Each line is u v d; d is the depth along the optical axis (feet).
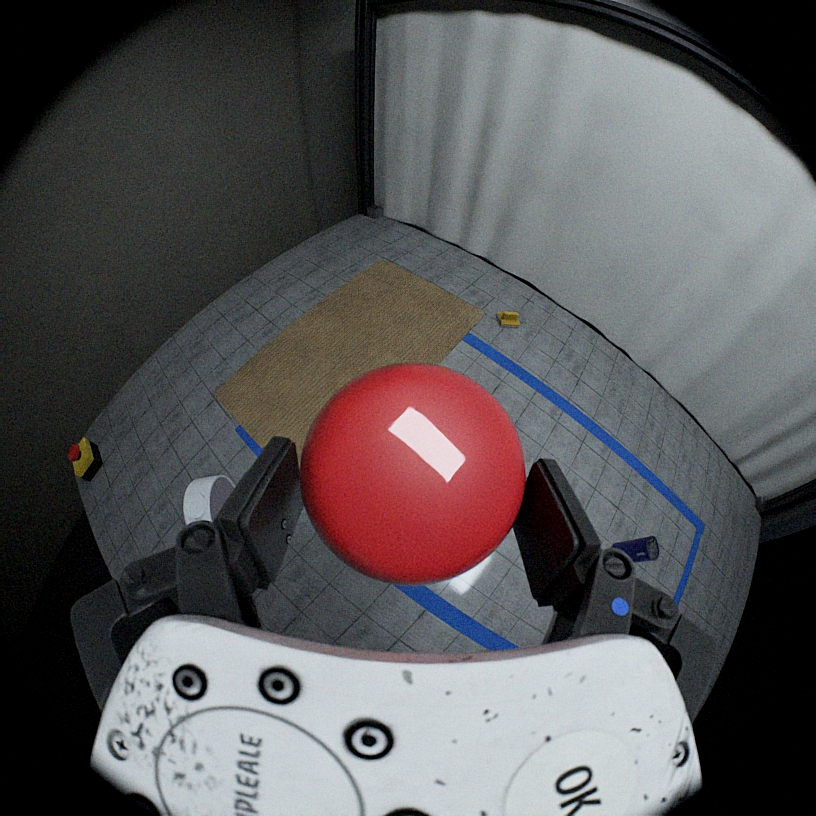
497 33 0.717
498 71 1.006
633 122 0.798
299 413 1.702
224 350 1.905
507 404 1.818
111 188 1.445
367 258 2.412
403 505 0.246
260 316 2.059
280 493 0.267
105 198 1.461
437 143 1.820
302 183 3.726
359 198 2.631
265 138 2.620
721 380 1.482
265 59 1.502
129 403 1.662
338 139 2.847
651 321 1.766
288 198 3.758
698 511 1.497
